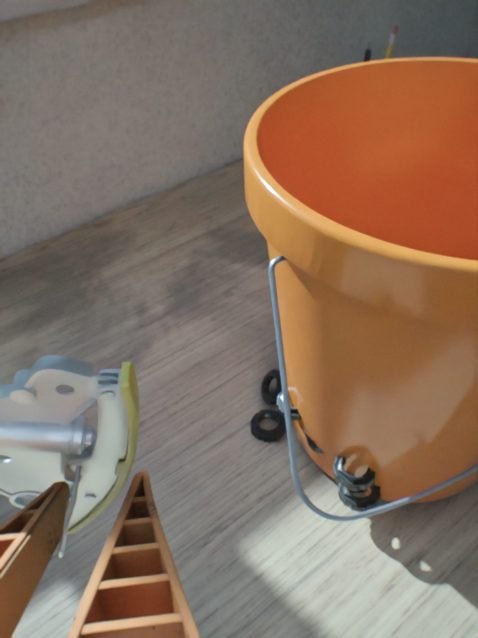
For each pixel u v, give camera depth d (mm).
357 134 442
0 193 686
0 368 573
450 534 435
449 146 449
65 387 552
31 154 684
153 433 510
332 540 433
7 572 143
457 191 467
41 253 714
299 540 434
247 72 822
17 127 656
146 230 746
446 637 383
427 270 243
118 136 745
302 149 417
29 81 636
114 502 461
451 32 1077
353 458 417
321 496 460
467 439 363
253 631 388
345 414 379
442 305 253
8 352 589
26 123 660
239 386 547
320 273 281
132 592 129
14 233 727
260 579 414
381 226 499
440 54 1093
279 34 822
